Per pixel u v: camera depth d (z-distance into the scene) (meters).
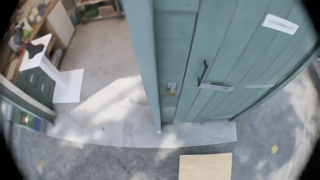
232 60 0.624
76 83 2.020
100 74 2.087
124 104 1.895
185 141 1.691
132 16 0.313
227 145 1.647
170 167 1.567
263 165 1.473
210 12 0.398
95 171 1.524
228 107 1.272
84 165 1.547
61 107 1.872
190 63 0.653
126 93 1.958
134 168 1.563
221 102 1.137
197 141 1.686
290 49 0.499
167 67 0.683
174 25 0.456
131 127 1.771
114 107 1.878
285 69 0.665
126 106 1.883
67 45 2.310
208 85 0.814
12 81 1.060
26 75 1.299
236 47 0.540
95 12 2.403
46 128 1.724
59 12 1.868
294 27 0.372
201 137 1.704
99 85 2.013
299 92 1.904
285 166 1.396
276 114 1.771
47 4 1.621
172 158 1.613
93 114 1.837
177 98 1.029
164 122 1.710
